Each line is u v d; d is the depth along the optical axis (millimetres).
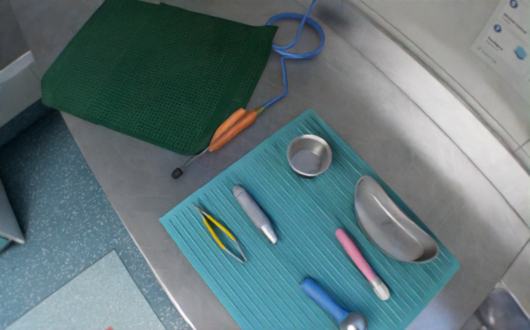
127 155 699
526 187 588
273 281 599
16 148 1723
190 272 609
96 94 744
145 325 1390
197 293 595
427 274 595
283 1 871
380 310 576
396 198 656
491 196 659
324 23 839
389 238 619
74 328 1374
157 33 819
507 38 471
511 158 588
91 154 701
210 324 574
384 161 691
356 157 690
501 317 641
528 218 620
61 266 1482
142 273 1477
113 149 705
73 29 848
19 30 861
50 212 1583
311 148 681
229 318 579
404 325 564
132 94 753
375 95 753
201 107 738
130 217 648
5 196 1591
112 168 688
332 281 598
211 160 693
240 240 625
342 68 782
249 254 618
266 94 753
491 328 698
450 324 564
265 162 687
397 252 608
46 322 1378
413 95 735
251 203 625
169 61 788
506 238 623
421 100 723
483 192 663
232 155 697
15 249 1507
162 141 707
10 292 1424
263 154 693
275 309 581
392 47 701
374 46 746
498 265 602
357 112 736
